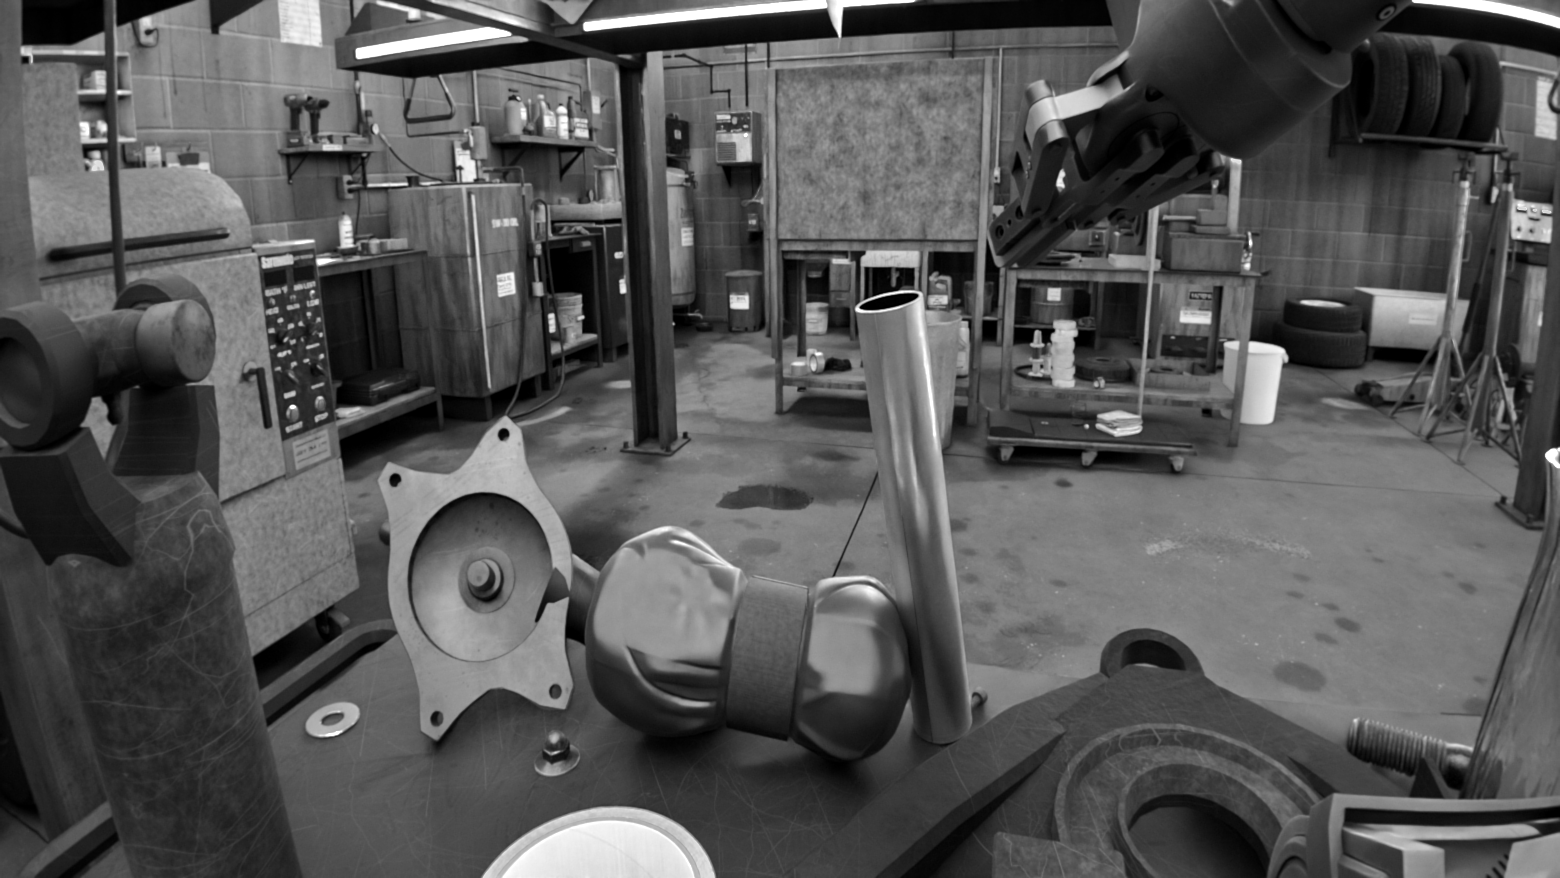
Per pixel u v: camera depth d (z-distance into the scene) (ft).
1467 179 12.540
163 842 0.957
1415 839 0.579
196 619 0.965
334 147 12.658
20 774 4.674
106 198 5.160
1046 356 14.587
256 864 1.056
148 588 0.905
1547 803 0.524
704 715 1.498
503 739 1.665
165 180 5.750
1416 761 1.383
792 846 1.384
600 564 9.248
